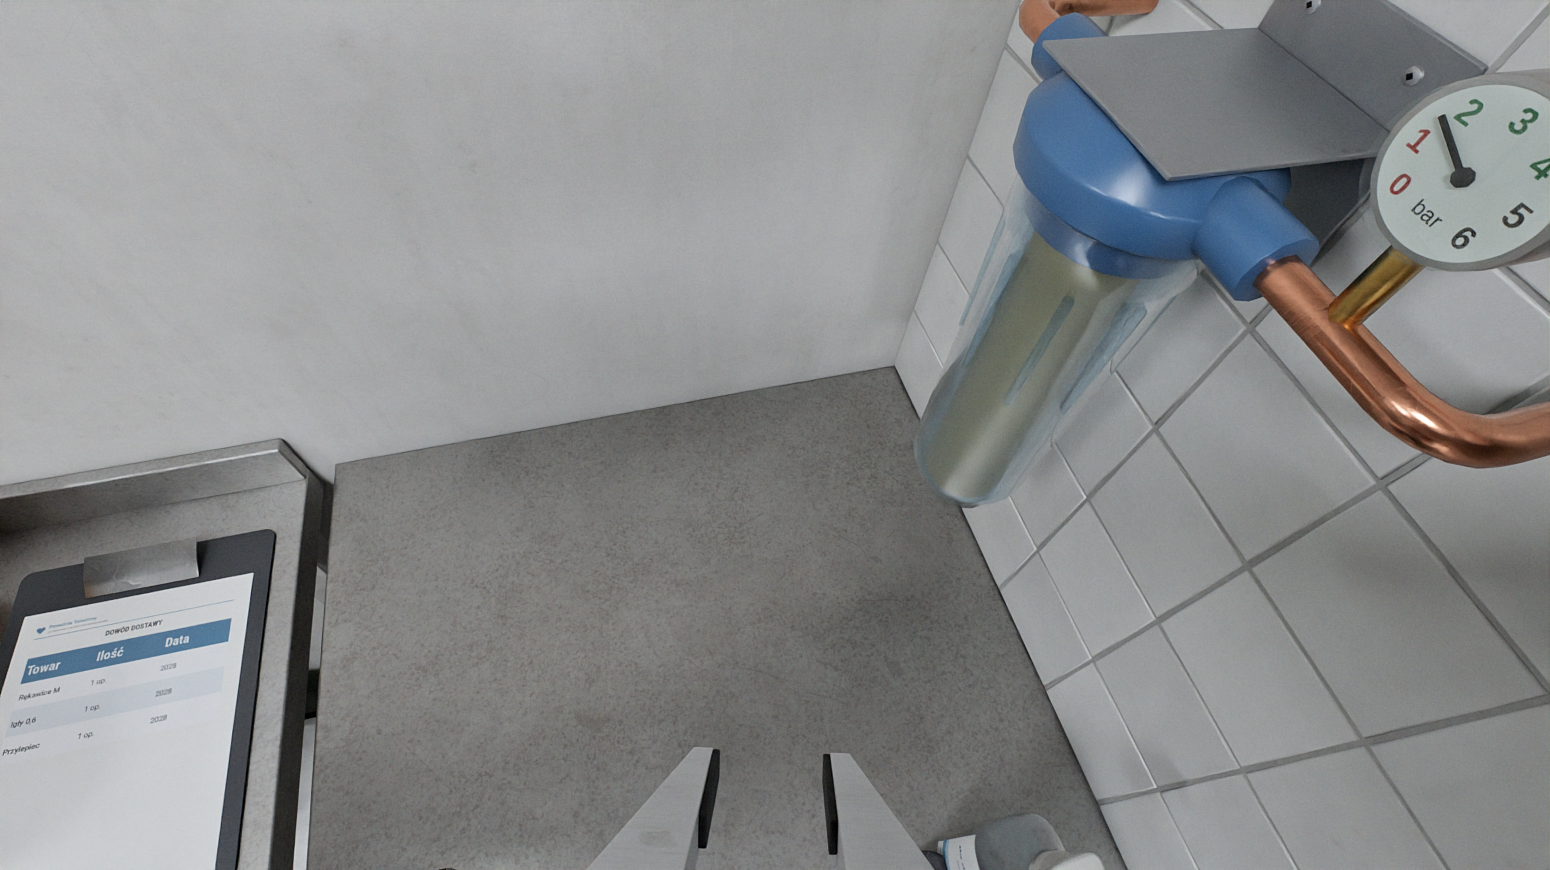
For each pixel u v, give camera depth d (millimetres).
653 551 706
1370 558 330
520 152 506
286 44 408
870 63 520
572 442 773
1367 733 345
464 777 579
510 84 464
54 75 388
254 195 479
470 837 554
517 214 549
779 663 649
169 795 553
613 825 566
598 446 772
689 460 769
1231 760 437
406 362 648
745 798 583
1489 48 252
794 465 773
